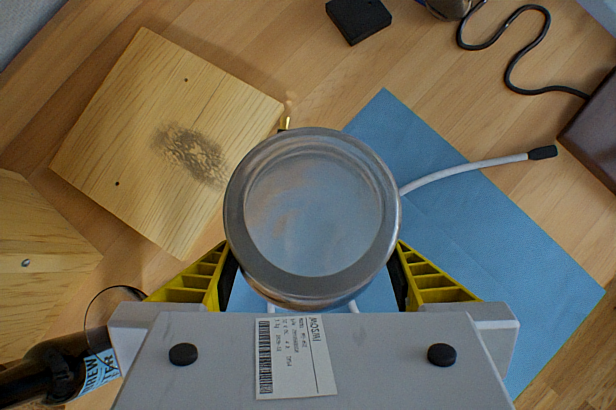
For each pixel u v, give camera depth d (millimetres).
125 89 486
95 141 483
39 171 504
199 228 463
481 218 459
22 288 380
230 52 500
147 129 479
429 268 155
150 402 82
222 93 476
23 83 461
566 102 465
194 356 92
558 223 453
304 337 100
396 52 485
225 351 96
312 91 488
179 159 472
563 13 476
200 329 103
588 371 1244
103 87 489
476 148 468
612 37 468
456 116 473
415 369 90
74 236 469
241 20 503
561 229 452
